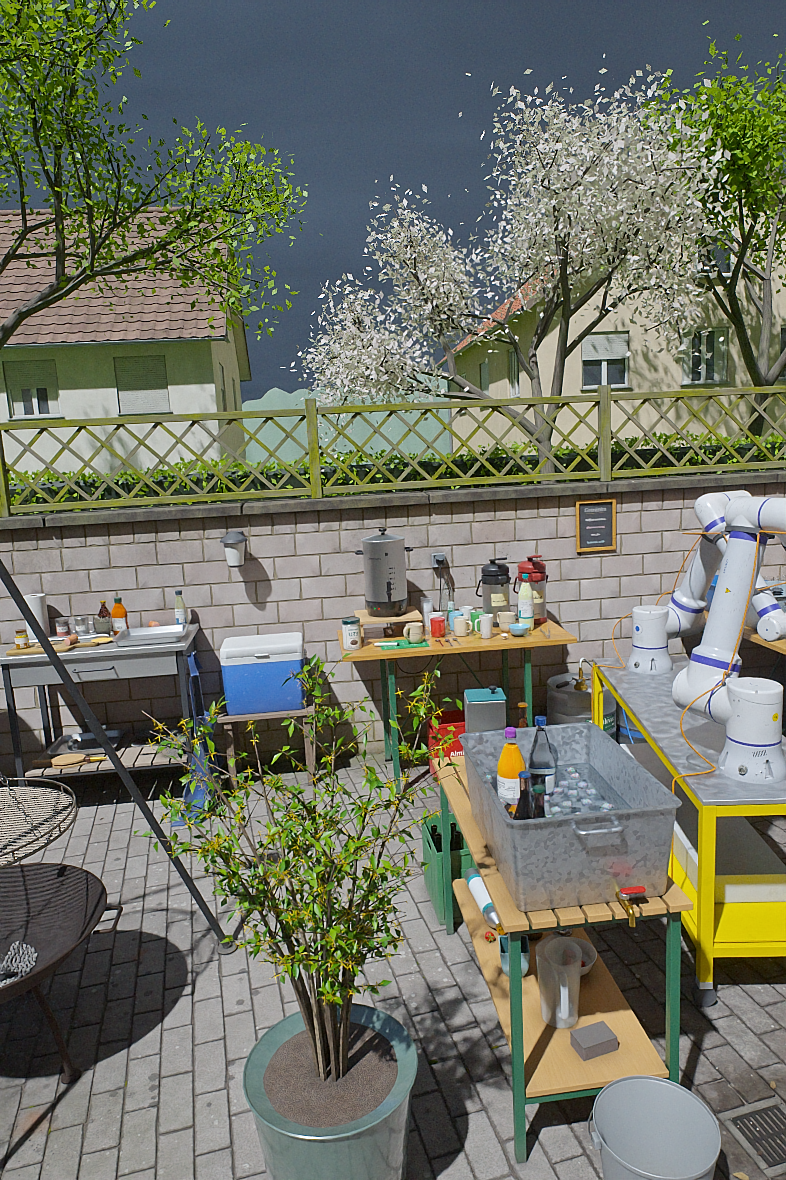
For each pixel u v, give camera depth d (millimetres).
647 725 2880
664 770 3343
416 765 4344
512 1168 1890
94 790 4240
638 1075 1831
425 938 2796
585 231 7722
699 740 2711
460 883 2774
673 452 9935
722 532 3151
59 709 4303
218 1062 2269
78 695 2373
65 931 2437
